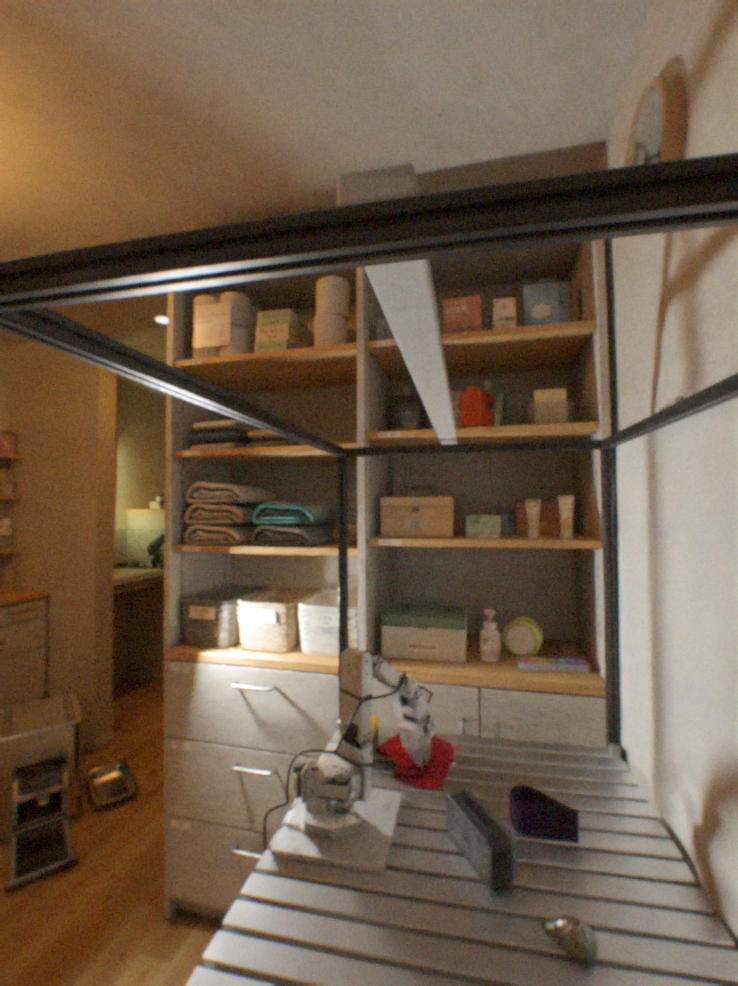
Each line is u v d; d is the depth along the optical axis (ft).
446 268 4.883
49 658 8.163
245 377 5.313
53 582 8.200
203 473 5.366
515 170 4.269
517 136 3.866
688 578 2.115
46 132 3.759
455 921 1.781
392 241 0.659
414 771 2.787
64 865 5.245
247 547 4.594
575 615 4.900
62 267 0.792
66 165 4.137
